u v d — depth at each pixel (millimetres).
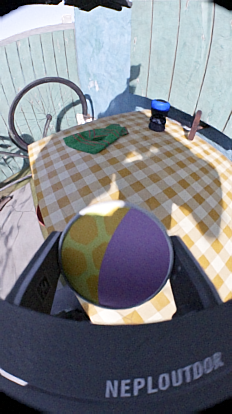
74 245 76
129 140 381
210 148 387
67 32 441
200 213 248
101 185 283
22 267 817
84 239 76
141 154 343
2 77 495
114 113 861
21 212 1086
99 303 71
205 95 253
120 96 693
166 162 328
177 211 250
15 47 323
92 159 331
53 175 302
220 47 105
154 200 264
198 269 56
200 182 294
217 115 266
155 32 174
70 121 1327
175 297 63
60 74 819
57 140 394
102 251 75
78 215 77
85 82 916
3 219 1036
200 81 232
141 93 428
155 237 75
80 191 275
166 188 281
